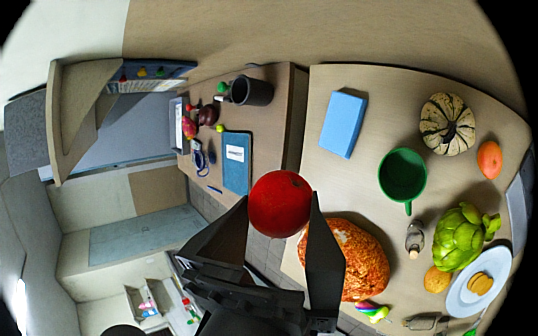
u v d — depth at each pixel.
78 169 0.747
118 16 0.118
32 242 0.689
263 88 0.420
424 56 0.144
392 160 0.261
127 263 1.722
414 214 0.238
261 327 0.073
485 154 0.090
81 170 0.766
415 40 0.120
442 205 0.189
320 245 0.088
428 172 0.210
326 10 0.141
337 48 0.256
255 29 0.229
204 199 2.810
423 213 0.222
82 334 0.705
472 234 0.091
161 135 1.106
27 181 0.843
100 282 1.440
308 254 0.085
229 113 0.624
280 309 0.067
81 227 1.946
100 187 2.133
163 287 2.035
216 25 0.213
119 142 0.916
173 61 0.382
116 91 0.674
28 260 0.480
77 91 0.229
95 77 0.250
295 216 0.131
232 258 0.140
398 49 0.170
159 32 0.208
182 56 0.364
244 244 0.157
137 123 0.966
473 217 0.099
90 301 1.286
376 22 0.128
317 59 0.347
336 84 0.320
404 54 0.176
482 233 0.076
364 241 0.288
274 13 0.172
